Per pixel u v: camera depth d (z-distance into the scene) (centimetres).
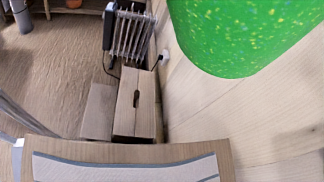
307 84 16.8
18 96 85.7
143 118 67.7
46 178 15.1
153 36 133.3
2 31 104.0
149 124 67.1
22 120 37.0
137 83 76.8
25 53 105.9
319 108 13.7
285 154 19.3
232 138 36.0
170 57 89.9
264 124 26.6
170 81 86.2
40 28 127.5
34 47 113.2
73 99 105.0
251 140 29.4
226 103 40.7
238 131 34.3
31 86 94.9
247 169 28.2
